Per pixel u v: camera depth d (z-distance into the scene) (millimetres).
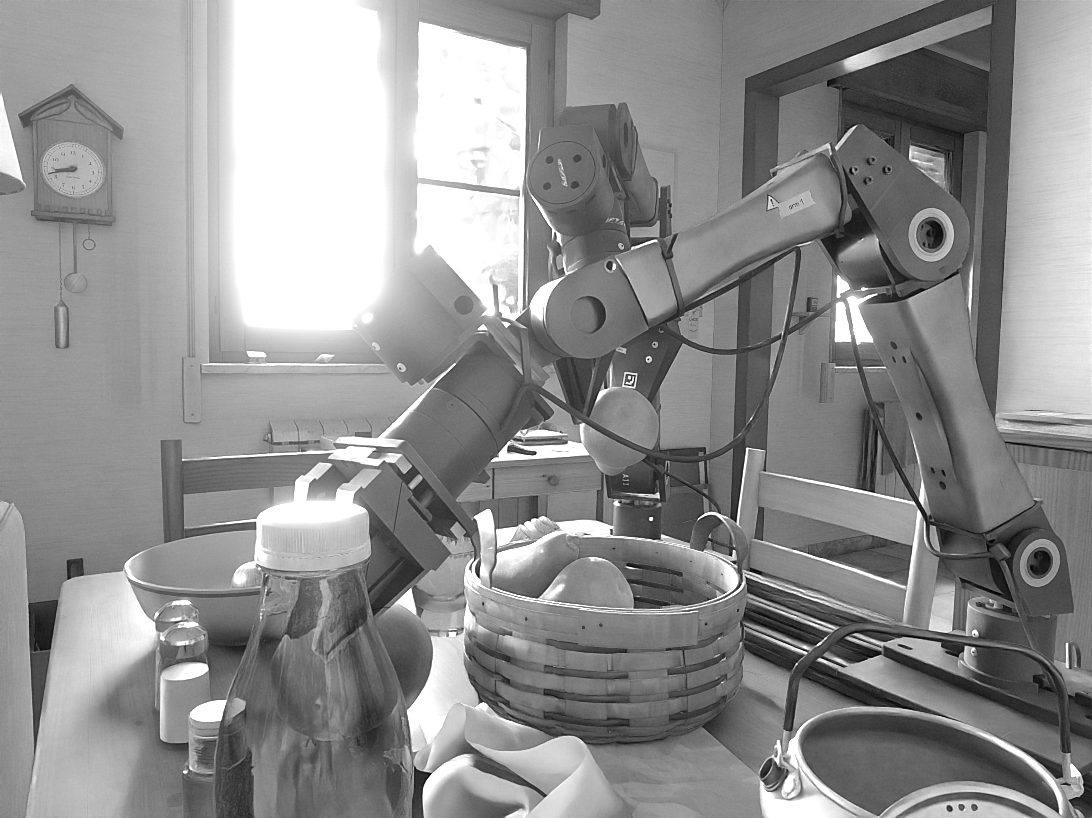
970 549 599
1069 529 1766
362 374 2652
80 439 2238
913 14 2554
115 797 491
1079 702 566
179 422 2370
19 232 2125
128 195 2254
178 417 2368
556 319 492
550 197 603
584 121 689
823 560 1169
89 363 2236
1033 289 2253
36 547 2200
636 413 630
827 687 677
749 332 3249
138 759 537
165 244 2314
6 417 2141
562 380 634
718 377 3425
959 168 4415
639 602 786
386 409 2705
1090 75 2101
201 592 680
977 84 4227
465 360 501
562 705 563
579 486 2407
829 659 690
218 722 397
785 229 518
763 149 3216
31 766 1216
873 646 721
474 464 477
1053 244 2201
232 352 2518
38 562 2205
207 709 409
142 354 2305
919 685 622
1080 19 2118
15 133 2102
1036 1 2218
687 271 506
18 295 2135
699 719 585
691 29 3264
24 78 2103
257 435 2491
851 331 606
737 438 565
